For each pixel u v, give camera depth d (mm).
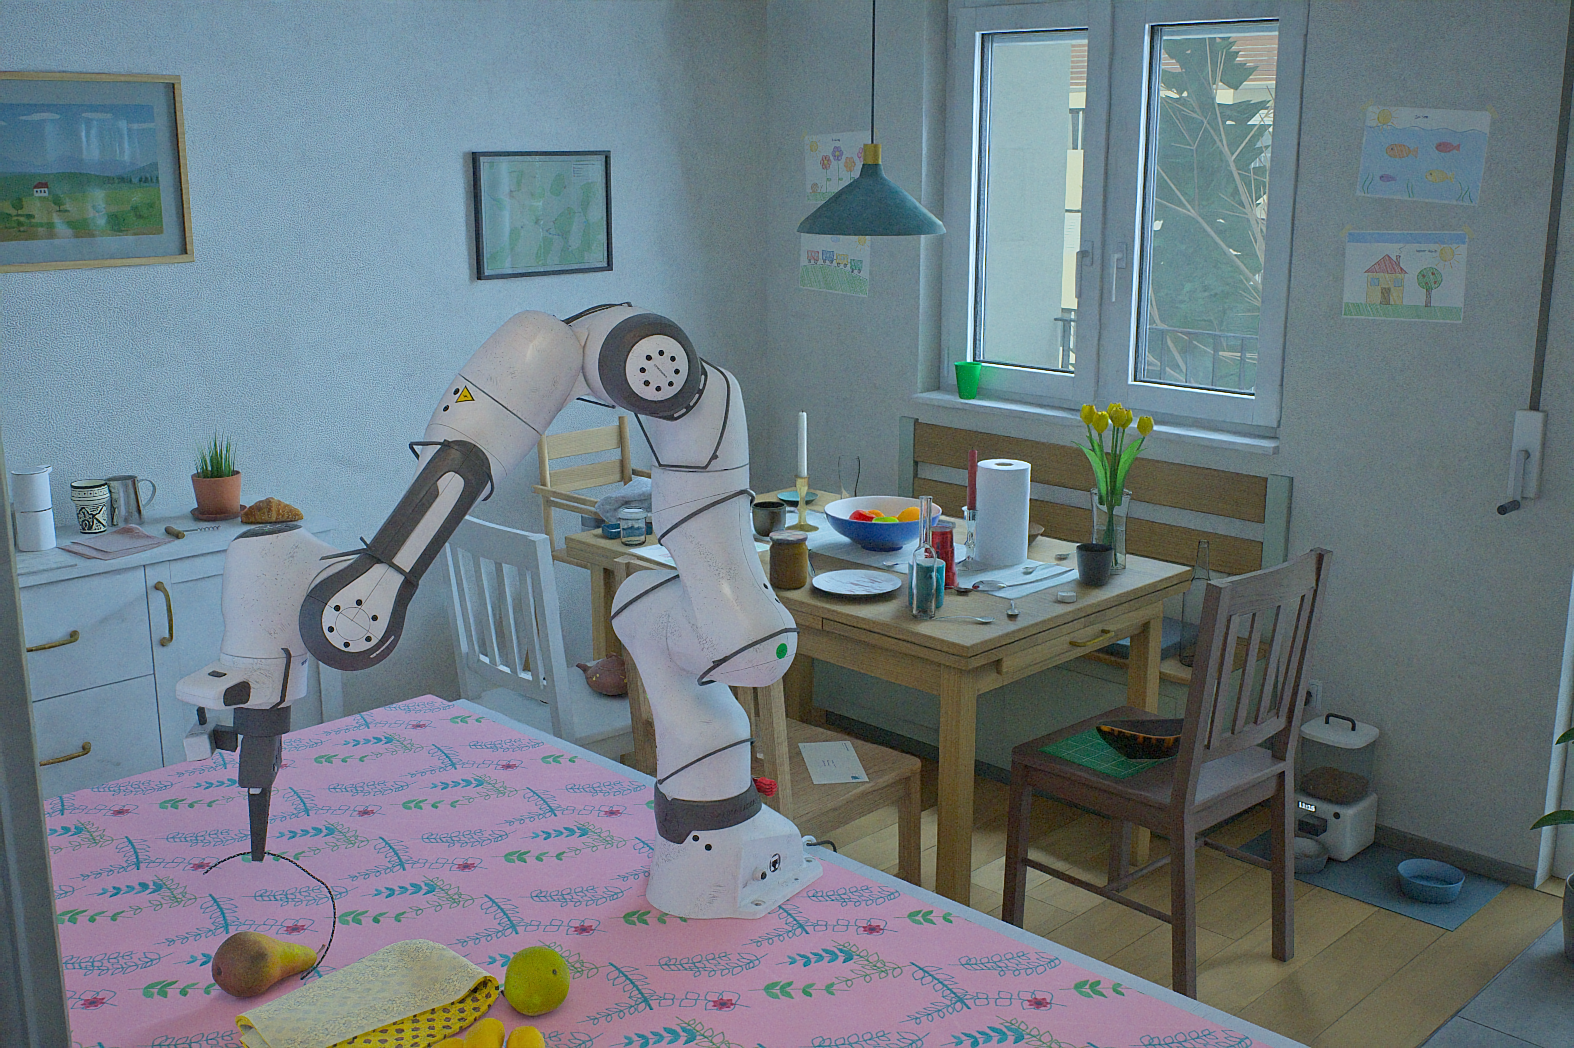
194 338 3977
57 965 299
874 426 5114
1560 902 3798
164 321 3916
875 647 3516
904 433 4993
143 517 3825
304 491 4261
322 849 2077
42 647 3382
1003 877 3933
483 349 1706
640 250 4936
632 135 4841
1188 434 4297
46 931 297
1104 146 4456
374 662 1626
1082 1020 1679
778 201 5244
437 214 4409
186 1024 1666
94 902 1930
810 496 4542
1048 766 3436
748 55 5116
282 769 2339
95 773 3555
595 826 2150
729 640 1785
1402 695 4026
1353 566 4061
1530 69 3568
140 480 3835
